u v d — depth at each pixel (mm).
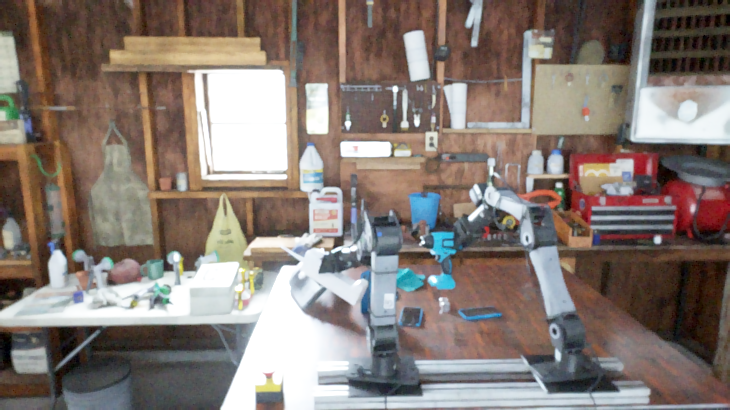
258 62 2800
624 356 1456
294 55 2844
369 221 1196
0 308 2816
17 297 2989
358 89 2932
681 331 3303
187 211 3133
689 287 3233
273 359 1435
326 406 1191
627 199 2680
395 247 1170
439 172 3047
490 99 3068
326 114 3011
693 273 3214
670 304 3390
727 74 2463
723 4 2505
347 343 1535
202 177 3010
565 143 3141
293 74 2859
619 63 3055
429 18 2959
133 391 2847
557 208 3031
